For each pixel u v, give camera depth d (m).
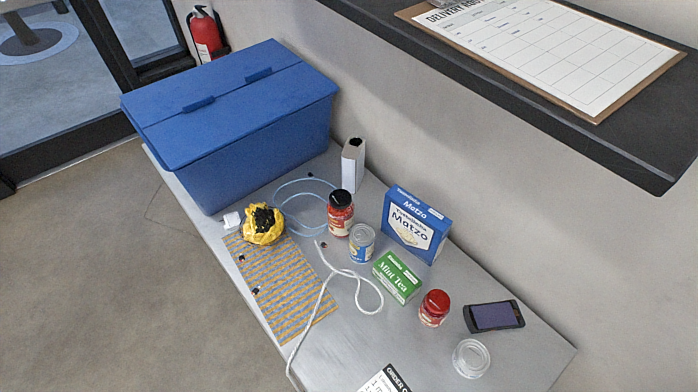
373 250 1.089
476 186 0.958
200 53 1.848
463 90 0.830
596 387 0.988
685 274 0.648
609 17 0.536
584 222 0.756
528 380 0.892
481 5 0.547
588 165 0.686
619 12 0.531
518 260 0.976
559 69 0.438
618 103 0.399
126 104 1.105
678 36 0.493
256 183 1.238
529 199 0.840
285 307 1.001
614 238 0.721
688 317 0.684
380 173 1.322
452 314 0.995
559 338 0.957
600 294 0.818
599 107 0.392
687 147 0.360
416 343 0.946
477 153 0.895
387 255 1.025
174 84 1.172
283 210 1.216
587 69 0.439
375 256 1.108
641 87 0.418
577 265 0.828
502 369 0.908
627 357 0.849
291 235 1.154
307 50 1.286
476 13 0.530
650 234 0.660
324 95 1.147
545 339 0.955
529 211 0.858
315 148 1.333
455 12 0.532
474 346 0.907
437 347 0.940
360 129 1.275
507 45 0.473
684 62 0.459
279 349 0.935
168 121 1.056
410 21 0.517
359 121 1.254
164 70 2.460
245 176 1.175
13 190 2.331
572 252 0.820
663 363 0.780
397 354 0.929
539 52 0.463
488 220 0.989
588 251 0.785
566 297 0.906
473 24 0.509
